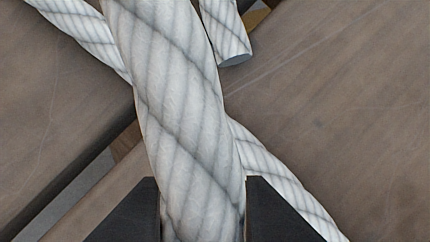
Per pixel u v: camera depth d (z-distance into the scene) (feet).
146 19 0.368
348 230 0.895
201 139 0.366
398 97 0.916
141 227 0.369
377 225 0.896
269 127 0.910
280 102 0.914
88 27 0.895
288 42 0.924
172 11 0.368
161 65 0.365
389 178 0.903
